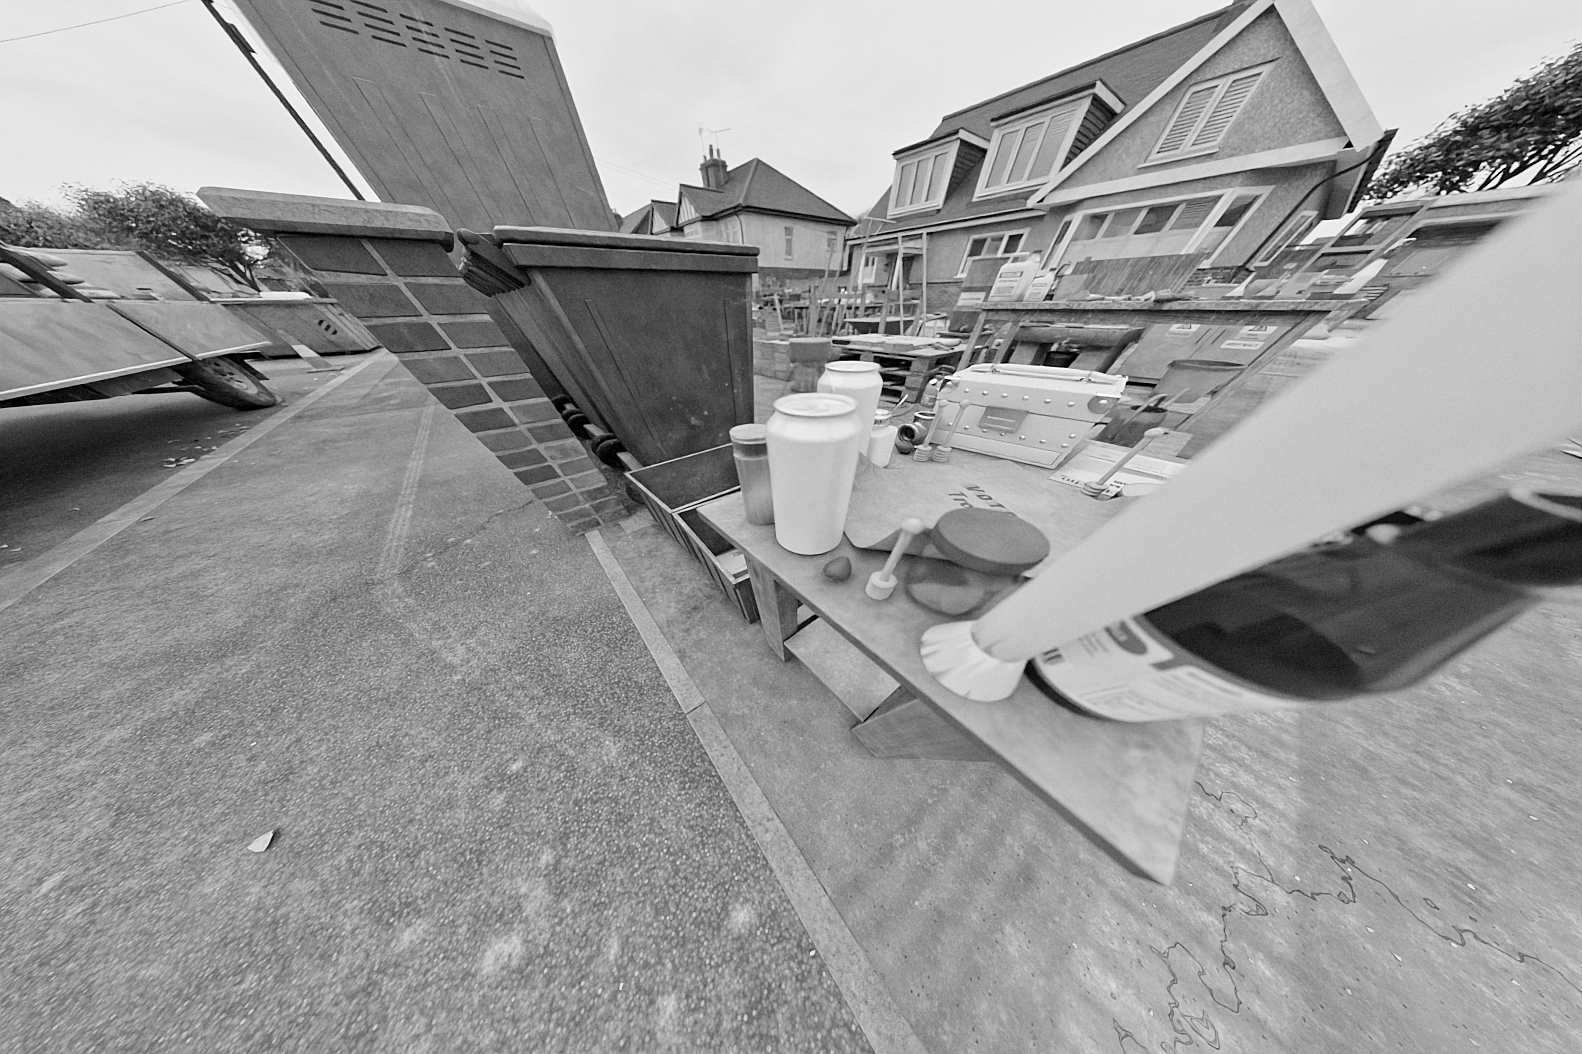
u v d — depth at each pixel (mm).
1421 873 460
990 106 9978
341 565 1044
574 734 624
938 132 10957
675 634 808
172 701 689
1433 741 594
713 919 435
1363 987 385
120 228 15370
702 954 412
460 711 663
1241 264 6063
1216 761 573
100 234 16939
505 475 1579
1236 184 5472
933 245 10161
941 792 543
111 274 2546
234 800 548
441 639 807
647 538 1139
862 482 383
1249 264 6589
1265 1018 370
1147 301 1502
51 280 1785
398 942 423
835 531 263
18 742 627
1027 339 3160
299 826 519
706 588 937
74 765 594
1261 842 488
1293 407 61
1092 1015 373
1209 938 416
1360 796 531
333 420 2389
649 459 1189
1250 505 68
